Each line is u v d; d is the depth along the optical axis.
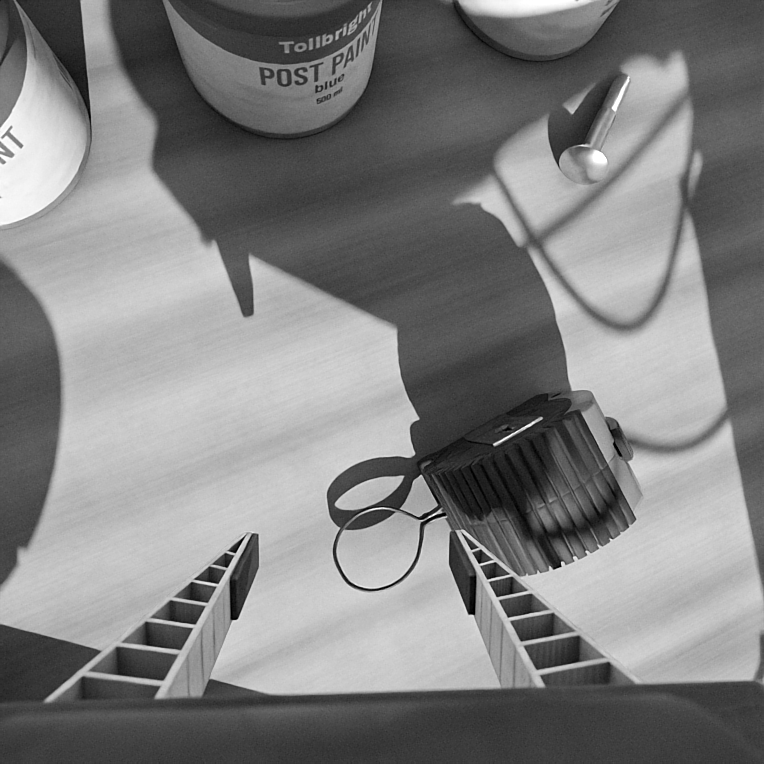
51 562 0.228
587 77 0.281
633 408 0.275
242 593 0.149
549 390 0.268
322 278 0.253
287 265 0.251
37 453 0.230
